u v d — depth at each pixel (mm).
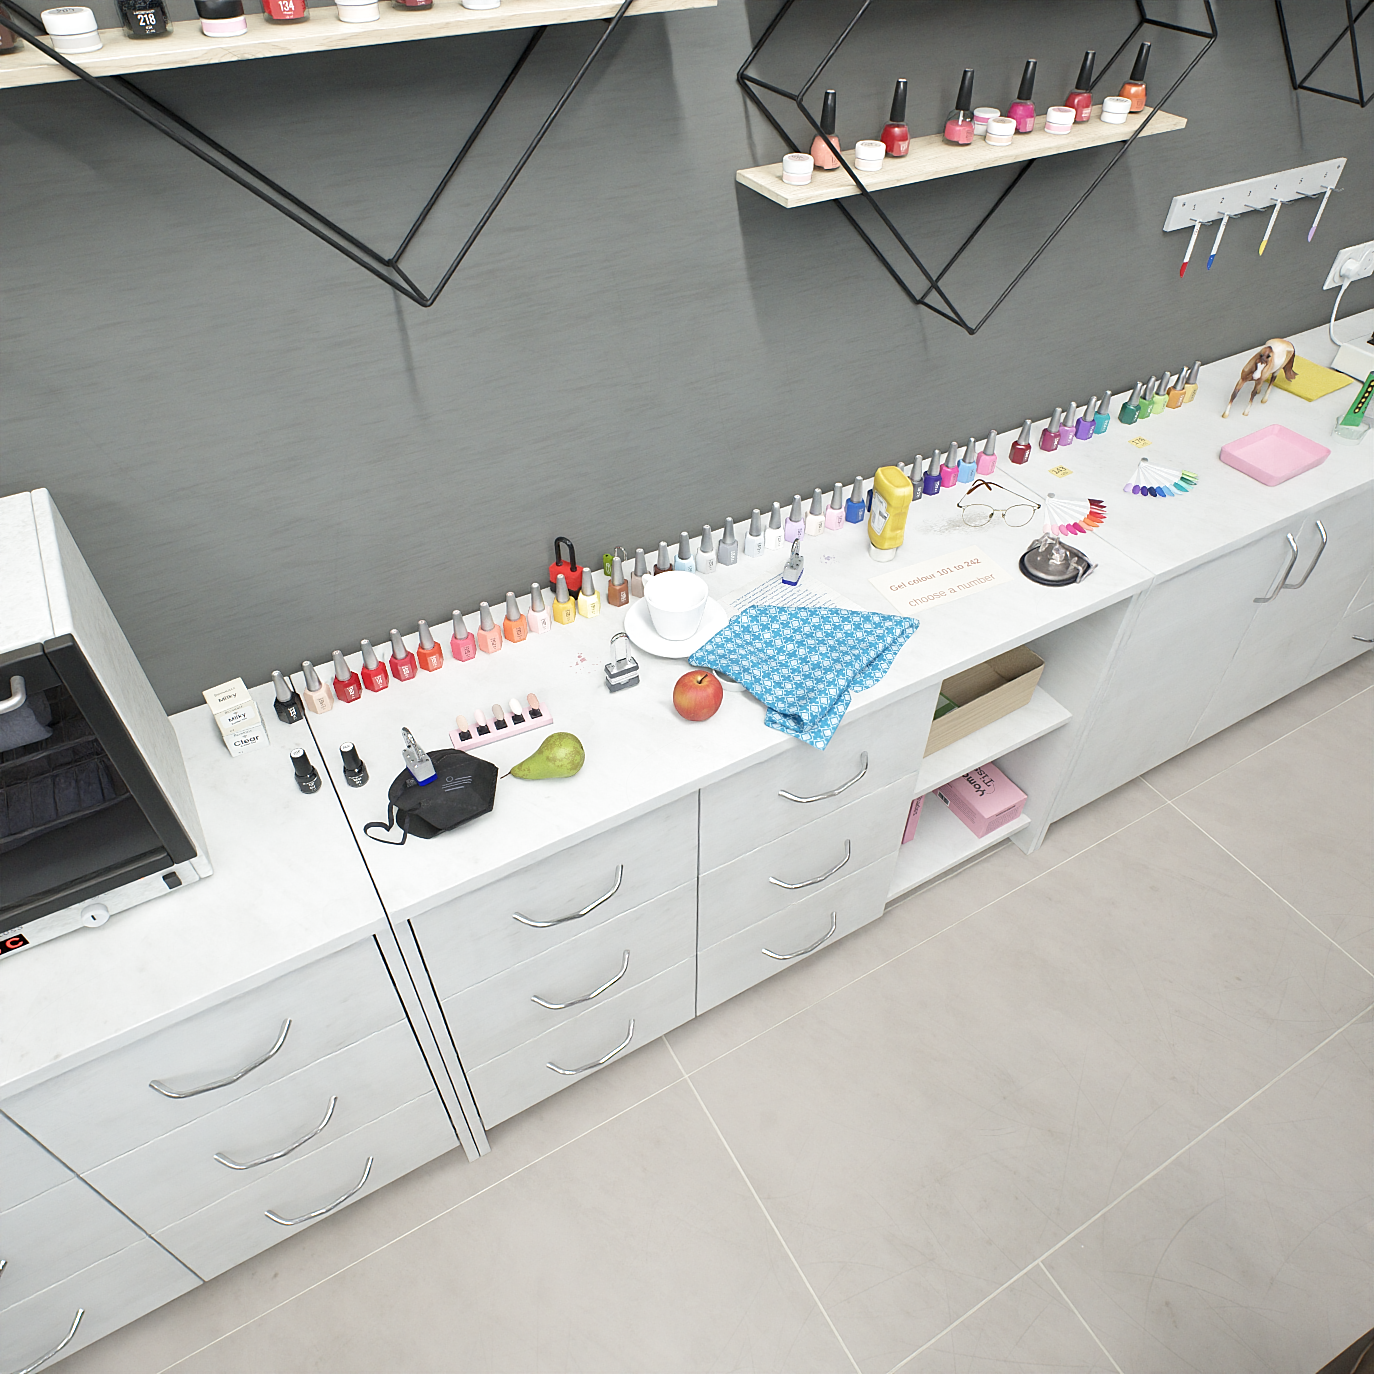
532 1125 1667
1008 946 1917
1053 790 1923
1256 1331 1454
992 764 2035
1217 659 1939
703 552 1522
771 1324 1460
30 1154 1060
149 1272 1329
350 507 1278
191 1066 1106
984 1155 1635
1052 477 1749
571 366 1316
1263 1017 1813
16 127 878
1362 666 2498
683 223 1270
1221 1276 1507
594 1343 1441
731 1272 1509
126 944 1070
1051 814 1998
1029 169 1509
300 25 873
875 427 1689
